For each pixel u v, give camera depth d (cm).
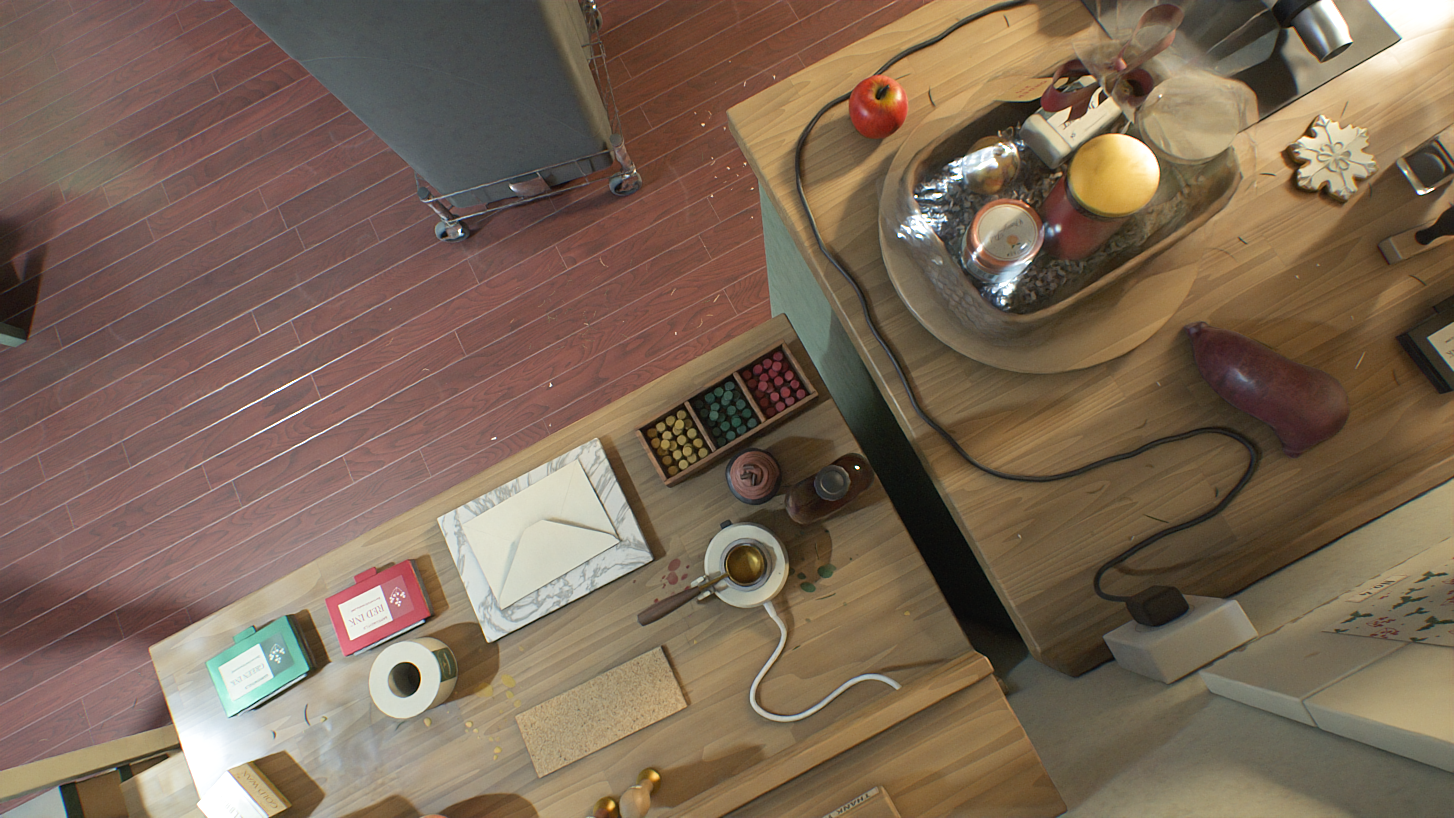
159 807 125.4
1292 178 82.3
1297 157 81.9
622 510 86.4
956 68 87.9
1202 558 76.5
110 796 142.8
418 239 189.8
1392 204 80.9
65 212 200.2
